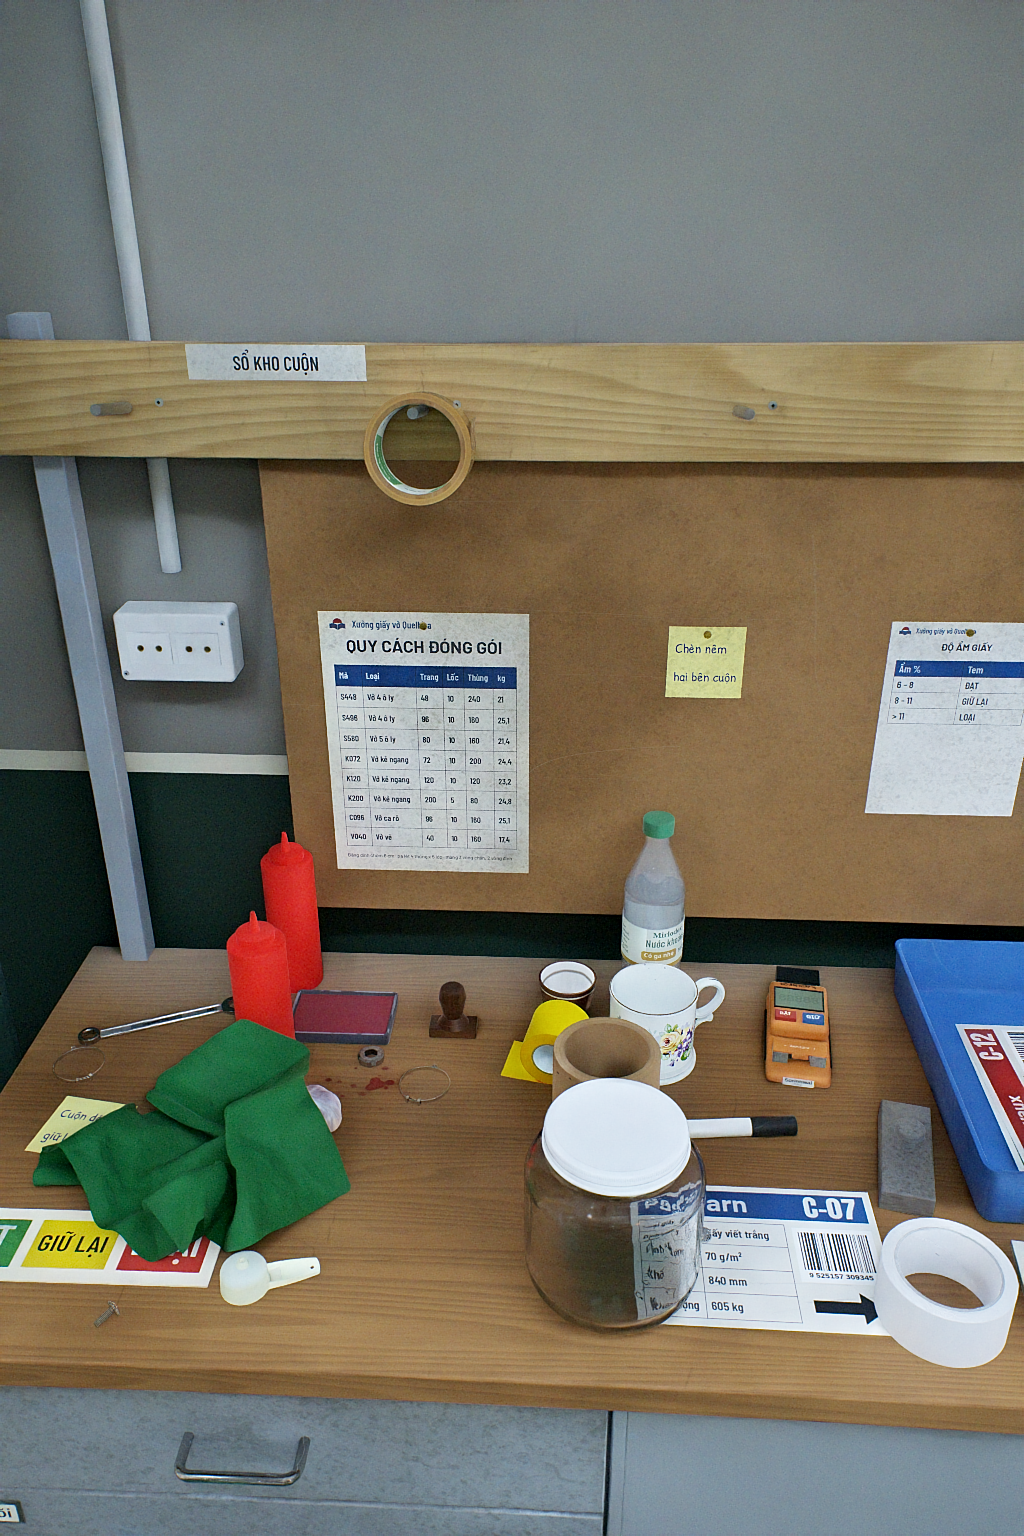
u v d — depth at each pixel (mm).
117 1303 998
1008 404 1075
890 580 1169
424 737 1270
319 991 1344
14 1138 1166
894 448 1097
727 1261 1031
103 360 1101
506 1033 1299
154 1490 1050
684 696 1233
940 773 1256
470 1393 942
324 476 1154
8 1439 1030
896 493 1132
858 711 1231
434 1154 1142
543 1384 933
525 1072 1241
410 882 1351
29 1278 1019
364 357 1086
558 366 1081
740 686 1225
